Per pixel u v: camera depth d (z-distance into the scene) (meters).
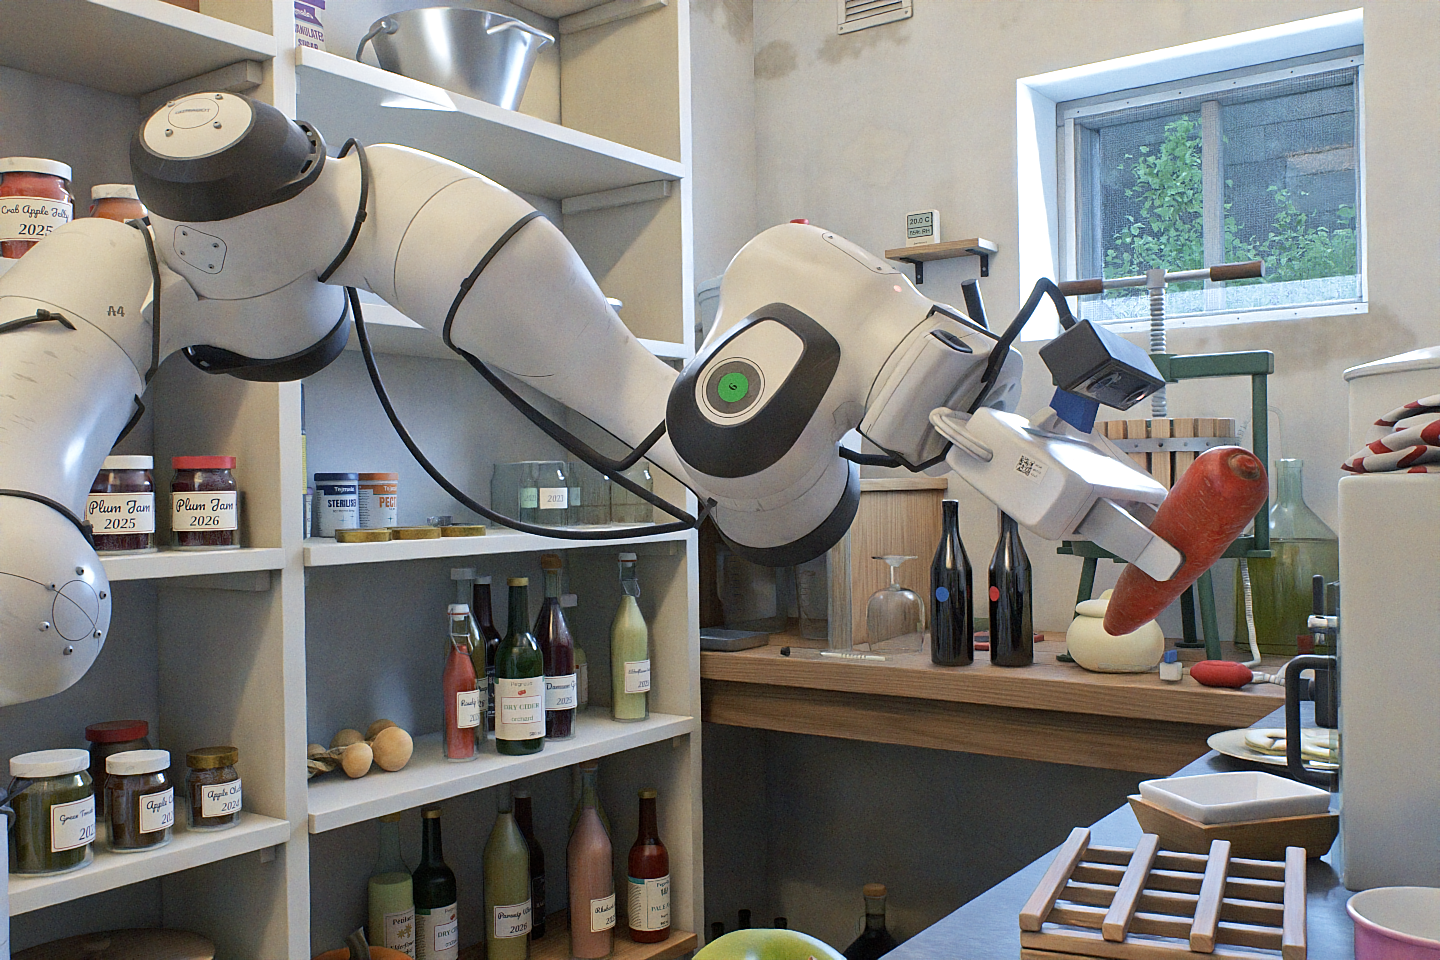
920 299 0.761
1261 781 1.034
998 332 2.516
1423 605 0.846
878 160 2.666
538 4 2.241
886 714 2.073
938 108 2.588
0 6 1.357
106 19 1.399
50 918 1.586
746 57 2.820
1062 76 2.477
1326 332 2.175
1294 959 0.684
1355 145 2.325
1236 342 2.257
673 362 2.185
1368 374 1.435
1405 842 0.853
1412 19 2.094
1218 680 1.757
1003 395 0.742
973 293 2.132
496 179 2.154
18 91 1.564
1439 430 0.882
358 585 1.964
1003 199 2.506
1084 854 0.909
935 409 0.673
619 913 2.272
